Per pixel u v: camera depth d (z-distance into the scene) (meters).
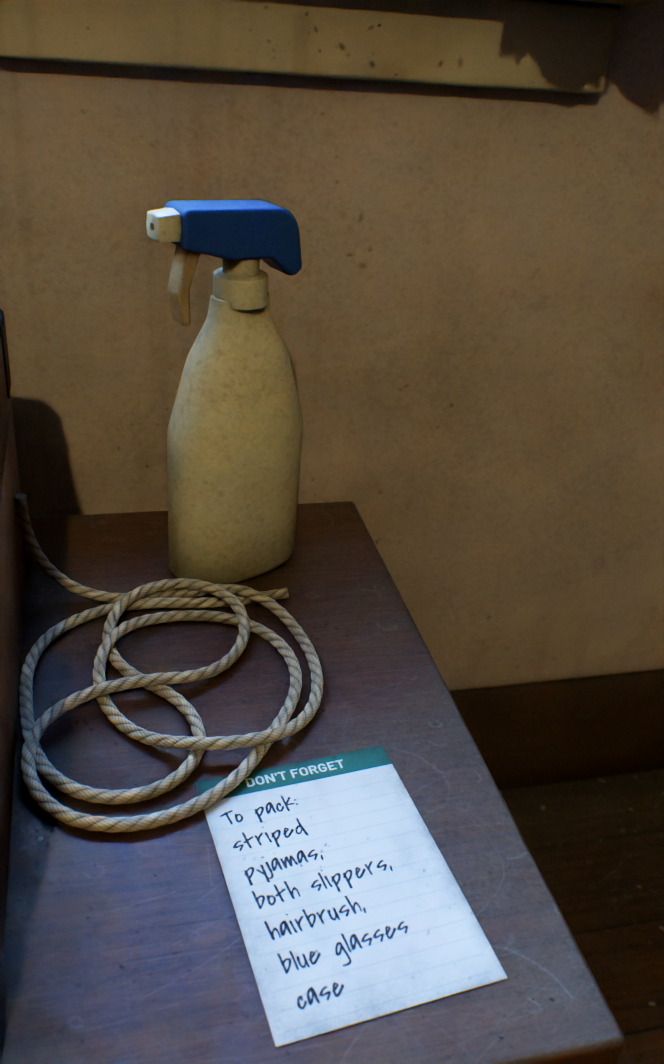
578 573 1.011
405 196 0.757
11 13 0.619
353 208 0.752
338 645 0.610
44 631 0.598
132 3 0.632
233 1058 0.378
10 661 0.504
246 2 0.647
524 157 0.763
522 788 1.145
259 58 0.667
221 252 0.545
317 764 0.518
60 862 0.451
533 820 1.103
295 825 0.480
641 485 0.969
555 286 0.829
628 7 0.722
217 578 0.645
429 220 0.772
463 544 0.954
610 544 1.000
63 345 0.754
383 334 0.814
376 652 0.607
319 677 0.571
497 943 0.433
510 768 1.123
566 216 0.798
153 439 0.815
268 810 0.487
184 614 0.613
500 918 0.444
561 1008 0.408
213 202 0.546
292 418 0.623
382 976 0.413
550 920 0.445
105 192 0.702
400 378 0.840
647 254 0.834
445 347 0.835
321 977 0.410
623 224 0.814
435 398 0.859
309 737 0.536
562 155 0.770
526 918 0.445
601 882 1.035
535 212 0.789
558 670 1.081
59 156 0.682
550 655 1.066
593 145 0.771
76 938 0.418
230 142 0.705
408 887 0.453
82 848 0.459
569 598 1.027
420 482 0.903
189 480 0.605
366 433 0.861
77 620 0.600
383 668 0.594
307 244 0.758
